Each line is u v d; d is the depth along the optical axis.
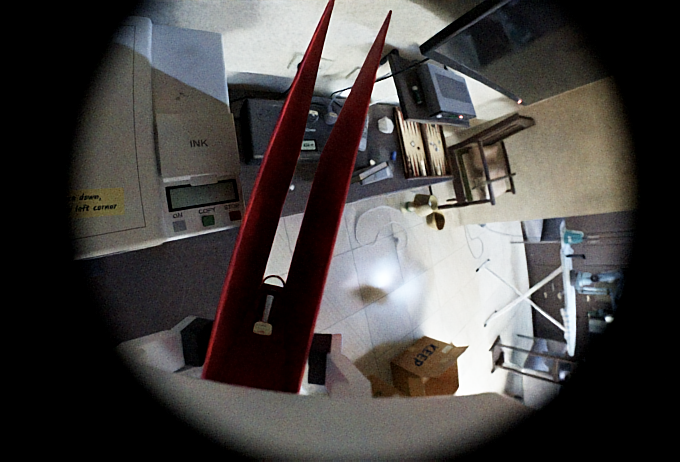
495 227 2.917
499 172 1.693
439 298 1.966
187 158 0.273
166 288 0.348
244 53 0.549
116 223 0.218
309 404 0.056
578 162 1.399
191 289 0.372
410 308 1.730
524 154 1.691
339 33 0.560
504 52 0.395
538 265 3.388
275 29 0.496
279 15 0.457
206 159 0.288
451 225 2.245
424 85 0.663
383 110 1.060
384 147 1.021
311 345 0.095
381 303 1.567
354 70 0.749
